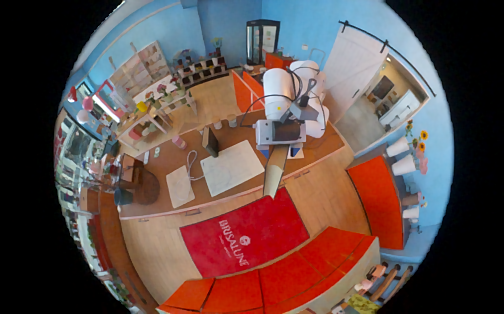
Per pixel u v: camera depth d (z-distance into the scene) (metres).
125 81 1.276
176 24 0.977
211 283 0.637
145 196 0.540
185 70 2.414
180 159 0.700
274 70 0.195
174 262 0.807
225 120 0.871
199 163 0.691
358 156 1.588
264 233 1.174
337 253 0.561
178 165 0.678
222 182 0.637
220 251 1.026
